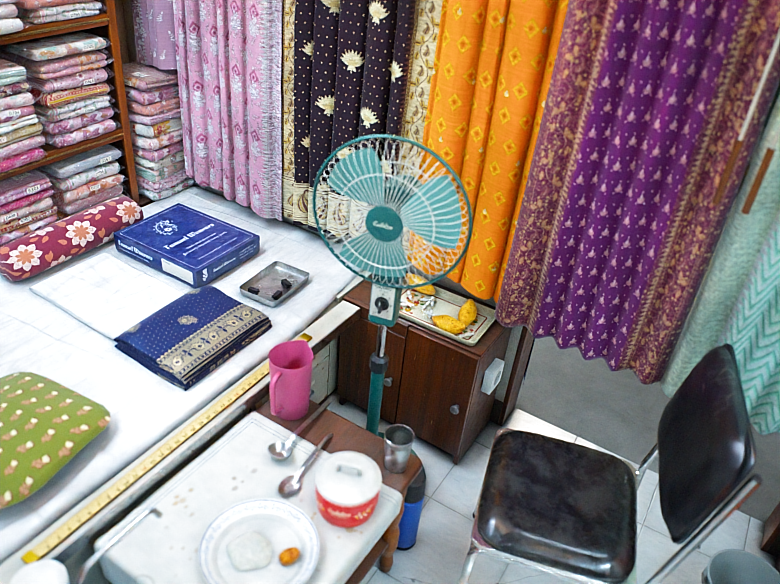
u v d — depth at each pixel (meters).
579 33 1.382
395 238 1.481
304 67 1.930
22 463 1.316
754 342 1.525
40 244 1.955
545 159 1.558
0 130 1.837
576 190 1.561
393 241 1.555
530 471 1.617
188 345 1.714
